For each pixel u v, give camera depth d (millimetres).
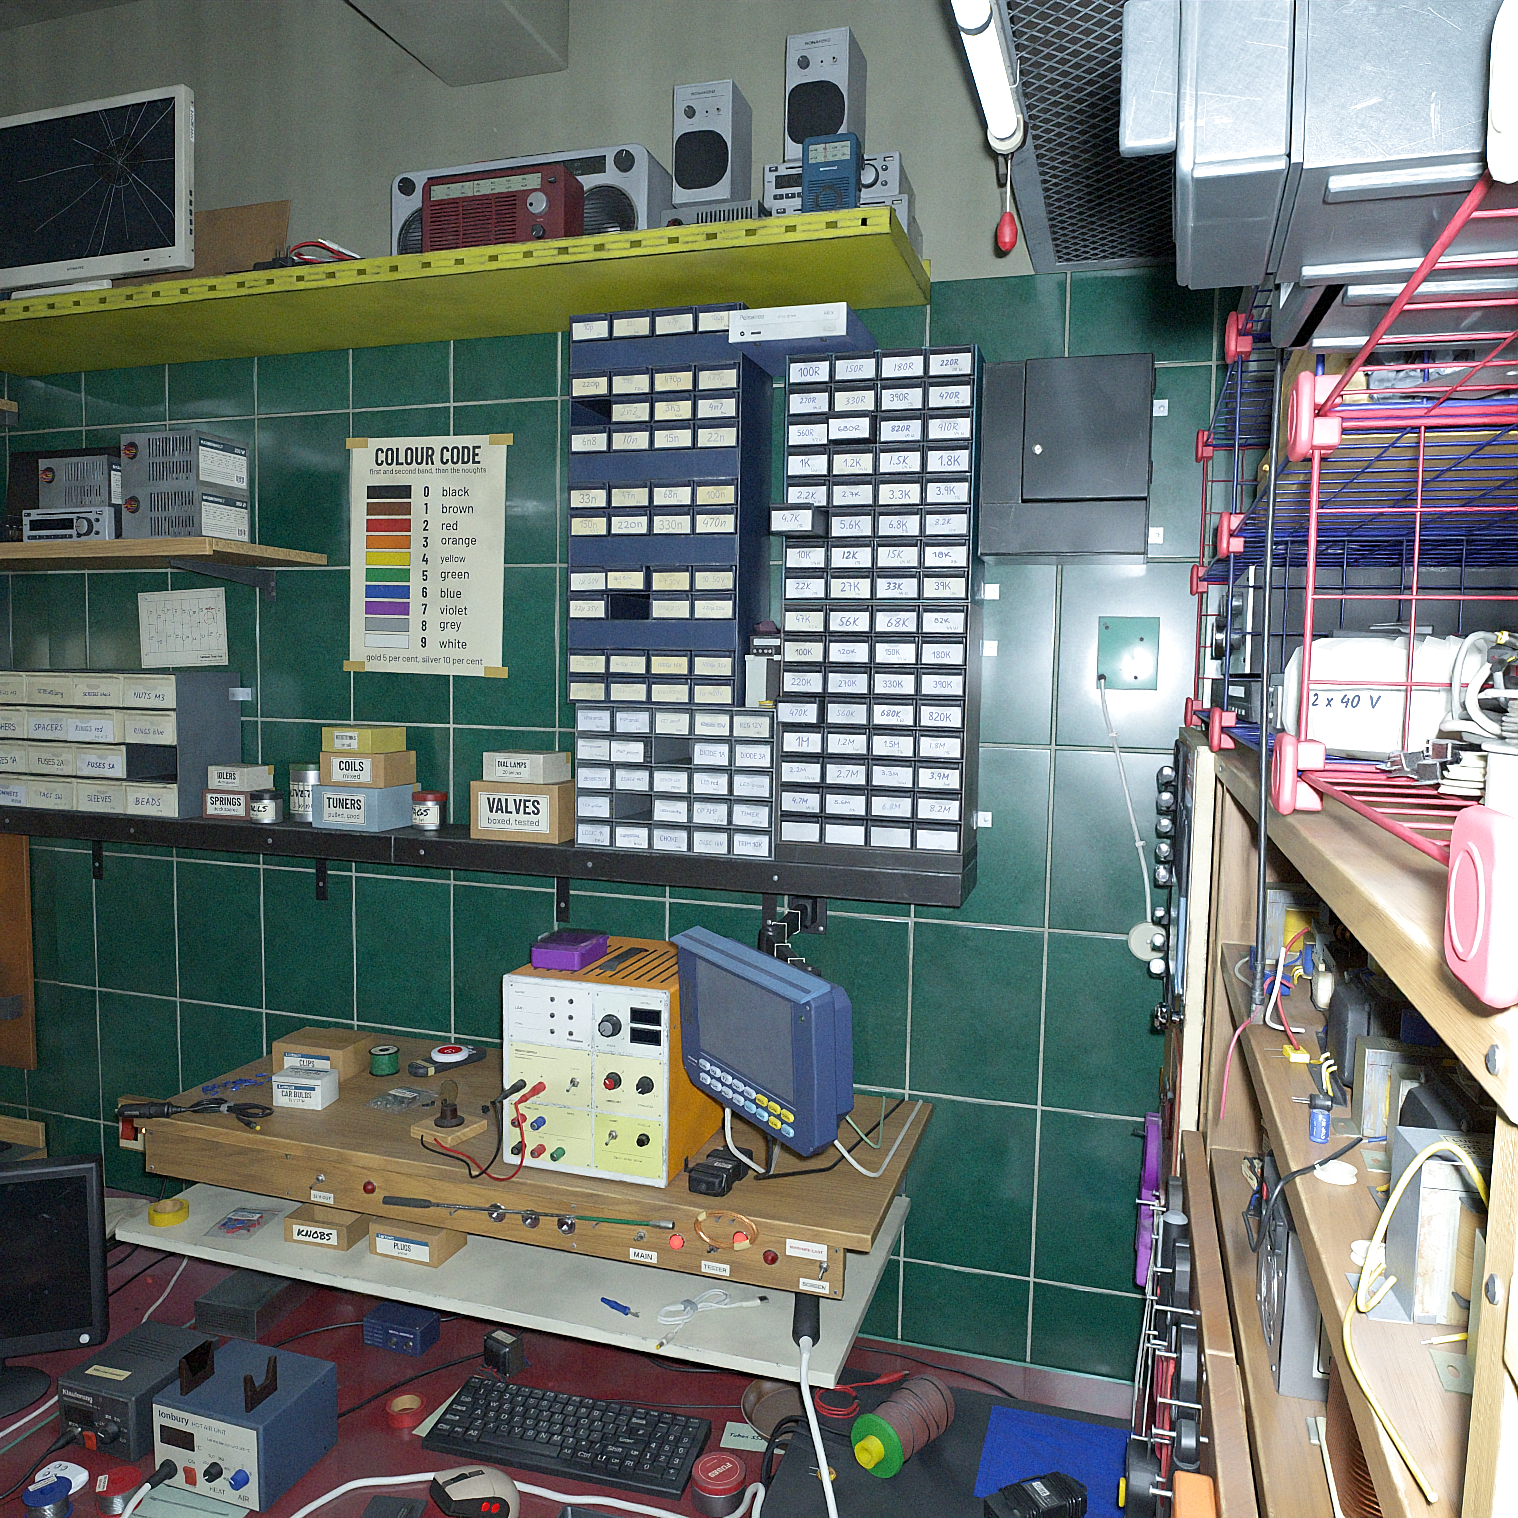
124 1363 1578
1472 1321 421
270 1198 1780
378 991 2098
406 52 1962
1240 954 1041
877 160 1566
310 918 2131
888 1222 1745
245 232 2064
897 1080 1826
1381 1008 676
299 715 2108
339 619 2070
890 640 1617
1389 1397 401
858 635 1639
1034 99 1167
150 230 1855
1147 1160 1432
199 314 1830
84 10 2148
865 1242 1379
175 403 2145
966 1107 1797
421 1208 1572
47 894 2322
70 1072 2330
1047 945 1745
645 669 1728
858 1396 1485
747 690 1726
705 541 1694
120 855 2256
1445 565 1436
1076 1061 1743
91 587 2231
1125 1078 1723
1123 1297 1745
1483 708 498
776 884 1686
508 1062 1540
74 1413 1533
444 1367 1748
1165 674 1670
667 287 1674
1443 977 309
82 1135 2333
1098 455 1524
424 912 2059
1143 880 1698
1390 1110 611
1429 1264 448
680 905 1914
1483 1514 265
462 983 2045
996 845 1757
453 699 2013
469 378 1963
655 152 1845
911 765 1621
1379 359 610
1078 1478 1347
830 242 1485
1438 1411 393
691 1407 1668
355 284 1678
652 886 1926
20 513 2244
